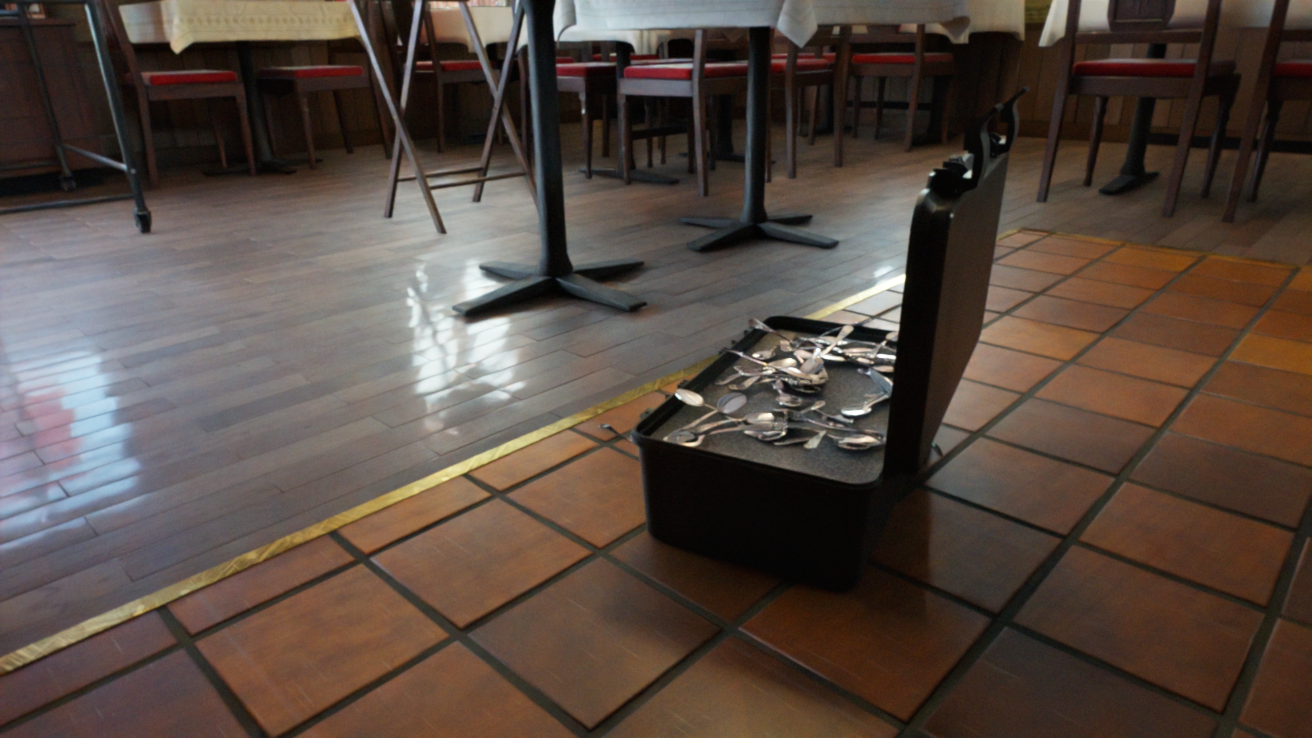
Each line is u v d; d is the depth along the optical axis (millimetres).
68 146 3310
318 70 3995
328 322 1842
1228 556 970
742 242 2480
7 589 951
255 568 982
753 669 812
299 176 3878
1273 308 1814
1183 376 1470
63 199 3405
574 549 1007
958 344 955
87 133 3611
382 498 1124
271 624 887
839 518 873
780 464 931
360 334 1762
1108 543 999
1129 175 3221
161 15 3518
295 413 1391
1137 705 760
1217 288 1958
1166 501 1085
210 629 883
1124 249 2321
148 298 2043
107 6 3348
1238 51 3981
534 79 1856
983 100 4862
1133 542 1000
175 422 1366
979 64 4821
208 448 1276
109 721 763
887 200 3054
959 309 902
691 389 1105
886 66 4261
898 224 2670
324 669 822
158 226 2859
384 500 1119
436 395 1451
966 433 1283
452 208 3068
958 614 882
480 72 4642
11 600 932
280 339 1741
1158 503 1081
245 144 3837
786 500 896
